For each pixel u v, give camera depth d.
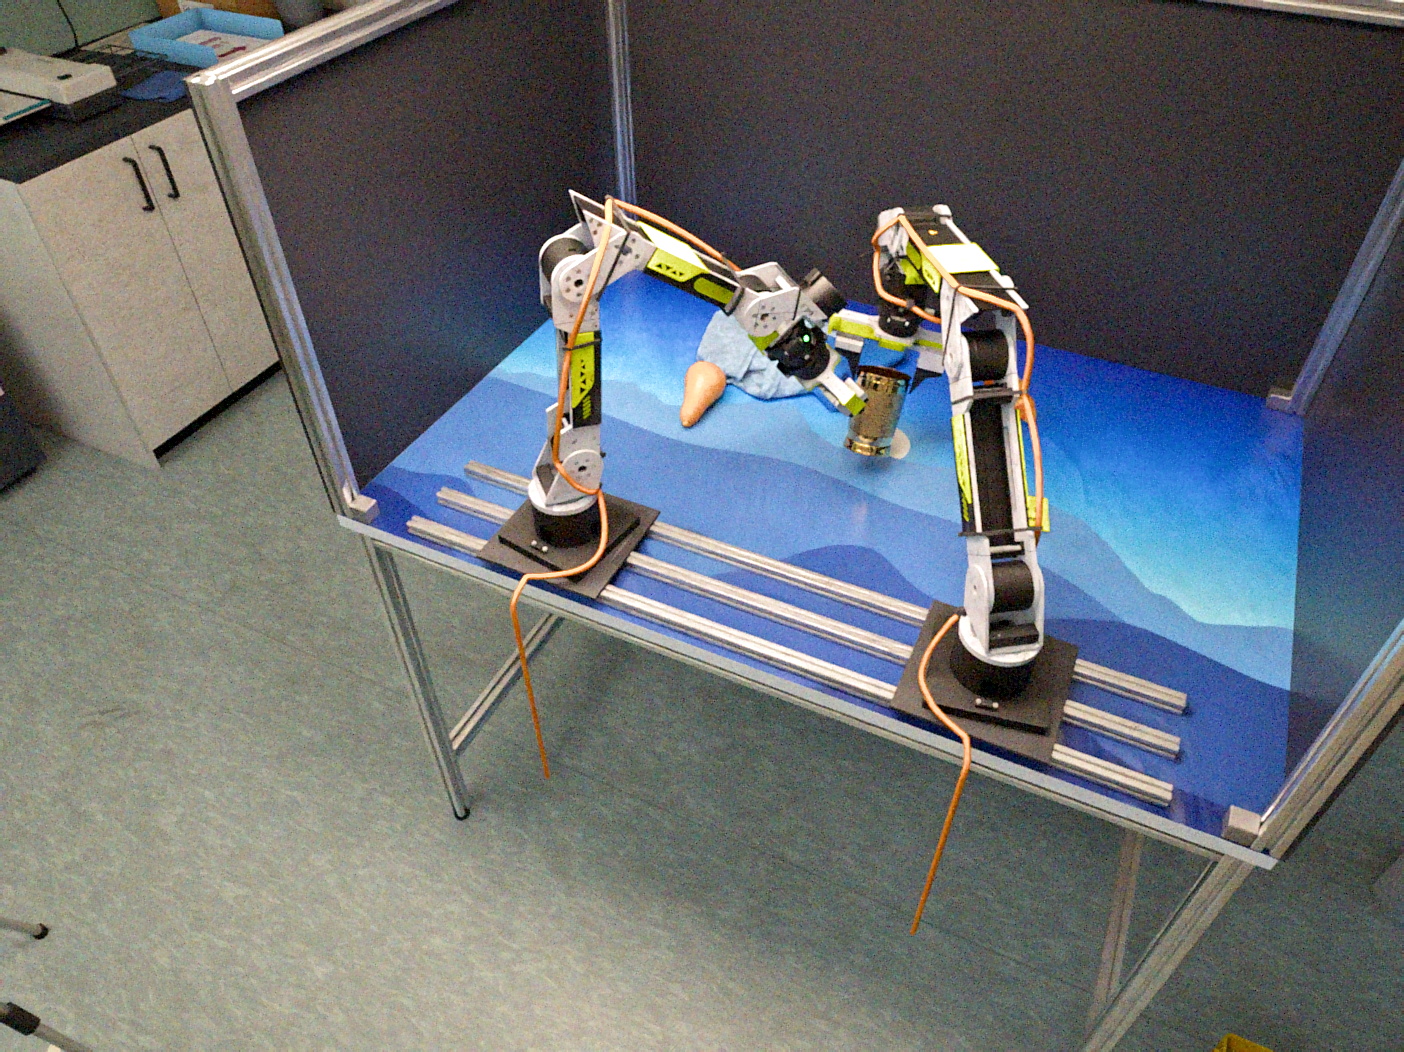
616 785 2.082
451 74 1.387
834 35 1.575
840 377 1.615
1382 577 1.006
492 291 1.634
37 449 2.766
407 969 1.802
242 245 1.149
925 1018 1.737
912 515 1.434
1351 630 1.048
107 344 2.551
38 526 2.668
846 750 2.143
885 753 2.137
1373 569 1.040
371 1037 1.715
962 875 1.932
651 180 1.895
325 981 1.786
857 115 1.641
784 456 1.533
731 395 1.650
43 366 2.732
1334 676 1.055
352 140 1.255
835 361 1.326
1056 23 1.427
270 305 1.199
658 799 2.058
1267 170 1.427
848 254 1.811
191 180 2.631
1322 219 1.436
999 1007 1.749
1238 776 1.115
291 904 1.892
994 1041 1.708
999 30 1.466
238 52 2.767
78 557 2.581
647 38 1.716
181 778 2.095
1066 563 1.362
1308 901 1.887
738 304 1.194
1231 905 1.883
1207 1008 1.745
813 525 1.419
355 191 1.287
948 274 1.083
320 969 1.801
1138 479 1.491
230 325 2.893
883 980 1.785
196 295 2.755
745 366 1.647
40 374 2.771
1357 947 1.821
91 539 2.630
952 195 1.657
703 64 1.702
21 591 2.492
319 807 2.045
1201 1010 1.742
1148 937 1.839
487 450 1.546
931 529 1.412
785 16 1.590
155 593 2.487
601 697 2.249
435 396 1.577
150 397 2.717
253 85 1.062
